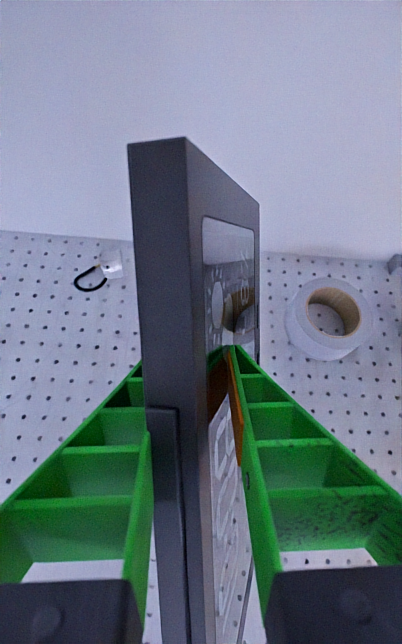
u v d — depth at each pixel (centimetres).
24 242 55.9
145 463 8.5
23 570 8.4
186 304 8.7
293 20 29.9
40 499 7.7
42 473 8.4
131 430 10.6
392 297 58.2
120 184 46.9
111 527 8.0
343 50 31.8
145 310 9.0
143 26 30.6
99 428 10.4
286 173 44.5
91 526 8.0
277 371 50.9
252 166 43.7
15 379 47.0
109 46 32.1
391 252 58.7
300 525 8.3
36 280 53.3
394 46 31.4
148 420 9.4
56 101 36.9
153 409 9.3
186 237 8.4
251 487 8.7
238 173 44.7
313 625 5.7
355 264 60.6
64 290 53.1
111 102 36.8
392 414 49.9
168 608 10.5
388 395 51.0
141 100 36.5
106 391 47.4
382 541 8.3
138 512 7.4
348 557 42.0
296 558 41.5
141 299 9.0
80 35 31.3
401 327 55.9
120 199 49.5
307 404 49.3
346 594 6.0
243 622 18.0
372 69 33.2
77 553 8.6
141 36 31.3
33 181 46.9
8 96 36.5
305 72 33.6
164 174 8.2
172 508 9.7
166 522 9.9
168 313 8.9
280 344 52.7
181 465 9.9
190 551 10.2
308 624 5.7
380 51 31.8
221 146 41.2
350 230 54.0
